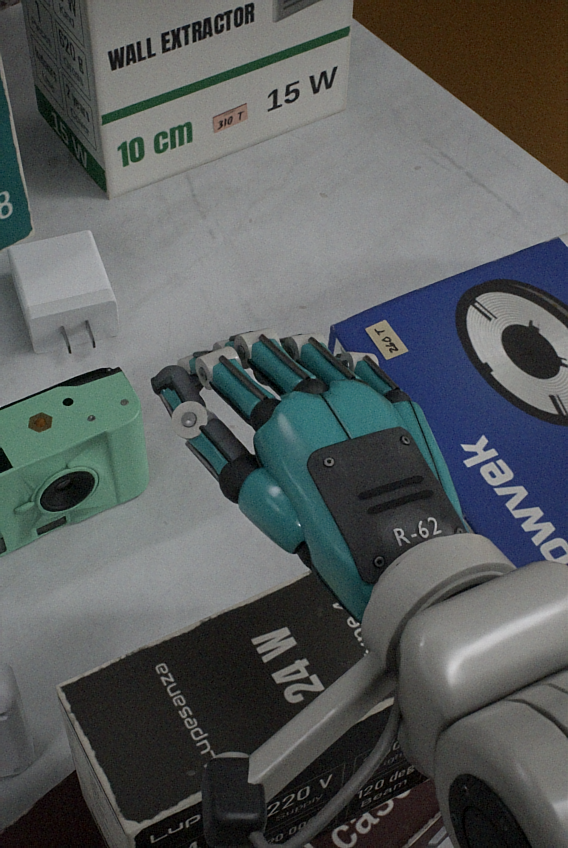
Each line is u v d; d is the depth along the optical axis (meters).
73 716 0.442
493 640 0.324
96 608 0.623
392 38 1.567
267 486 0.375
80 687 0.449
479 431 0.643
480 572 0.346
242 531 0.651
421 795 0.527
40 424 0.616
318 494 0.365
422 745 0.332
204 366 0.400
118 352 0.719
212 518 0.655
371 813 0.523
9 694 0.526
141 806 0.424
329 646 0.461
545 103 1.556
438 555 0.345
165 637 0.462
